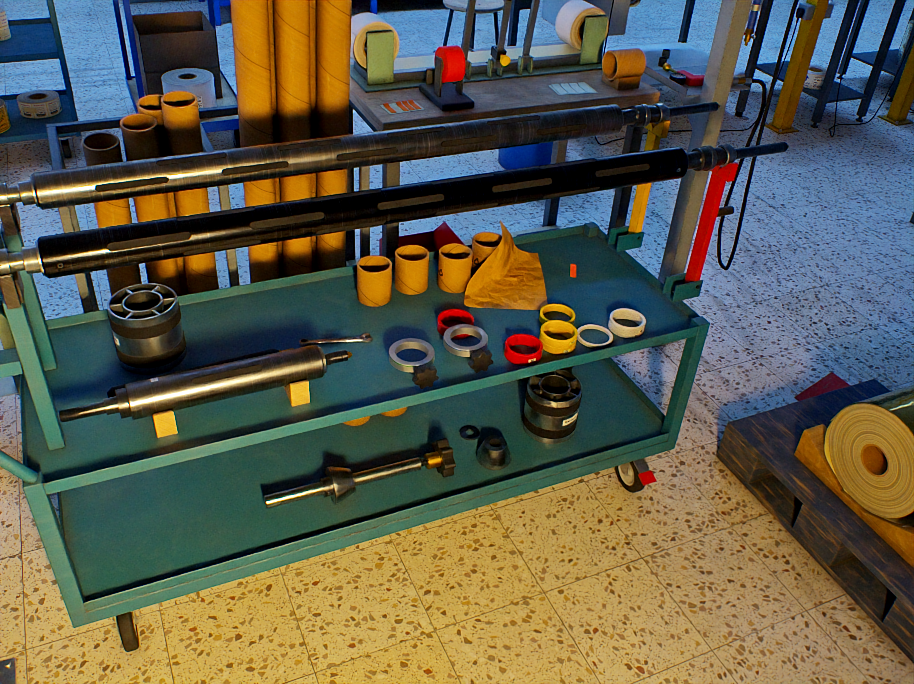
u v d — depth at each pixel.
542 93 2.476
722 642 2.032
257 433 1.696
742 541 2.295
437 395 1.847
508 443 2.271
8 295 1.423
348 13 2.022
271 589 2.087
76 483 1.582
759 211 3.936
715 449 2.590
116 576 1.854
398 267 2.151
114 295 1.844
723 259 3.549
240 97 2.073
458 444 2.257
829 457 2.280
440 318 2.055
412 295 2.180
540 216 3.773
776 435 2.440
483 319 2.109
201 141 2.113
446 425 2.316
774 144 2.028
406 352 1.981
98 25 5.691
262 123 2.119
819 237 3.759
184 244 1.508
